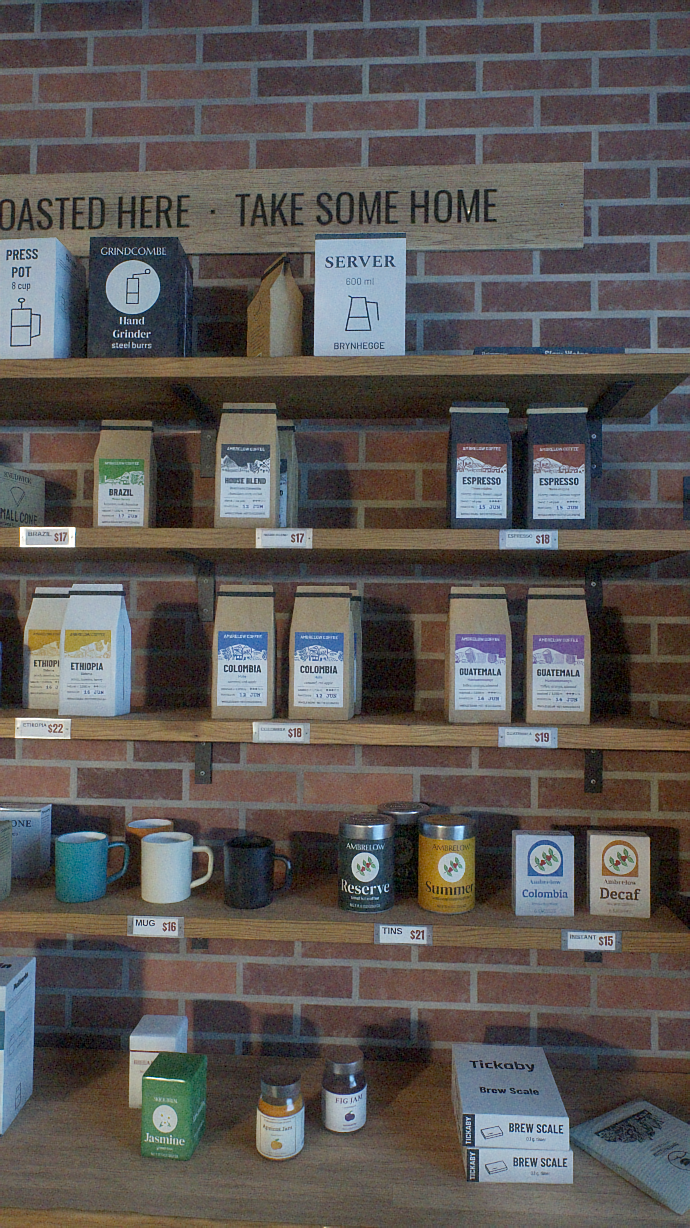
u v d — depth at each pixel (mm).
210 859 1337
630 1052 1444
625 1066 1444
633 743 1218
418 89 1527
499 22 1522
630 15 1509
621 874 1272
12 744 1528
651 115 1500
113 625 1310
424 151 1522
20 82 1572
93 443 1539
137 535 1273
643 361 1237
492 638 1270
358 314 1327
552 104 1511
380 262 1328
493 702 1266
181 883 1315
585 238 1499
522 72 1517
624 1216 1075
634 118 1502
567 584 1479
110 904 1301
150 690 1516
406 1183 1135
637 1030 1445
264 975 1486
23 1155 1187
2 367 1295
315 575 1506
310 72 1540
